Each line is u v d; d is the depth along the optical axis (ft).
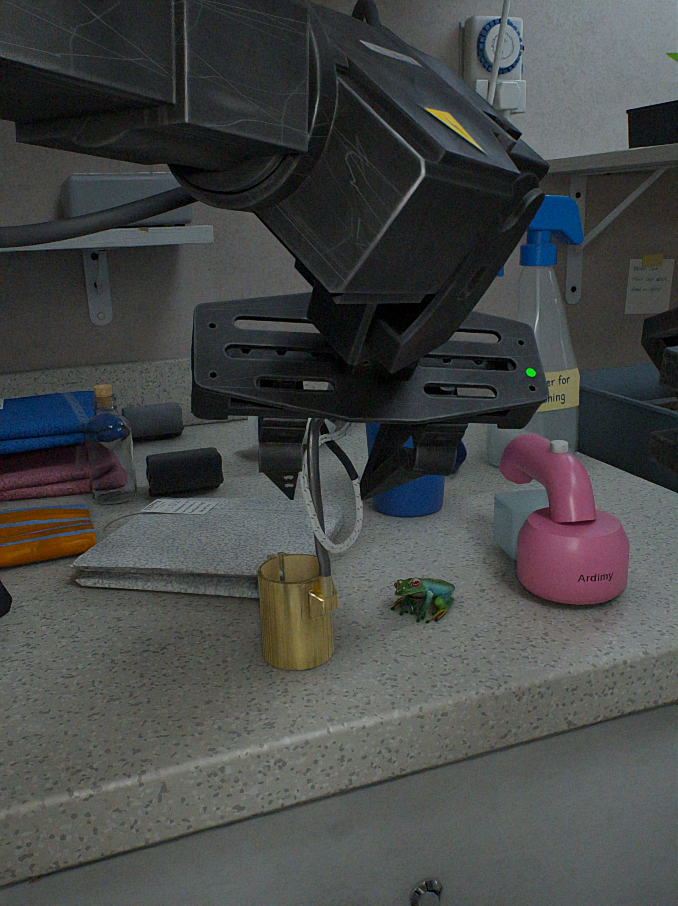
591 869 1.699
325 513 2.014
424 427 1.194
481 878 1.599
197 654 1.526
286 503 2.090
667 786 1.715
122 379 3.065
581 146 3.563
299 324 3.330
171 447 2.910
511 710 1.408
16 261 2.920
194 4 0.440
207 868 1.378
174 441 2.987
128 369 3.063
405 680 1.419
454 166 0.556
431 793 1.504
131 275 3.063
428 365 1.207
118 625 1.646
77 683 1.445
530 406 1.168
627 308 3.850
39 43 0.378
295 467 1.194
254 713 1.340
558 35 3.402
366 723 1.314
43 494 2.412
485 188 0.599
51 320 3.007
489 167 0.591
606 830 1.685
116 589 1.806
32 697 1.408
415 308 0.925
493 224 0.807
